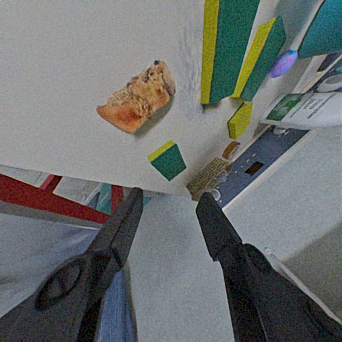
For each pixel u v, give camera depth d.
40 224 0.112
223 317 0.388
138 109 0.080
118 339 0.462
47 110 0.064
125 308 0.560
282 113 0.261
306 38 0.169
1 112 0.056
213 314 0.406
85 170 0.103
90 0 0.050
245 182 0.363
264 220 0.436
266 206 0.451
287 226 0.391
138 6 0.059
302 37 0.171
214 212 0.056
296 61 0.212
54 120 0.069
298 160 0.454
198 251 0.531
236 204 0.399
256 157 0.377
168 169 0.157
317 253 0.330
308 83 0.370
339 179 0.367
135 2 0.058
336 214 0.341
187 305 0.464
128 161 0.127
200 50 0.093
